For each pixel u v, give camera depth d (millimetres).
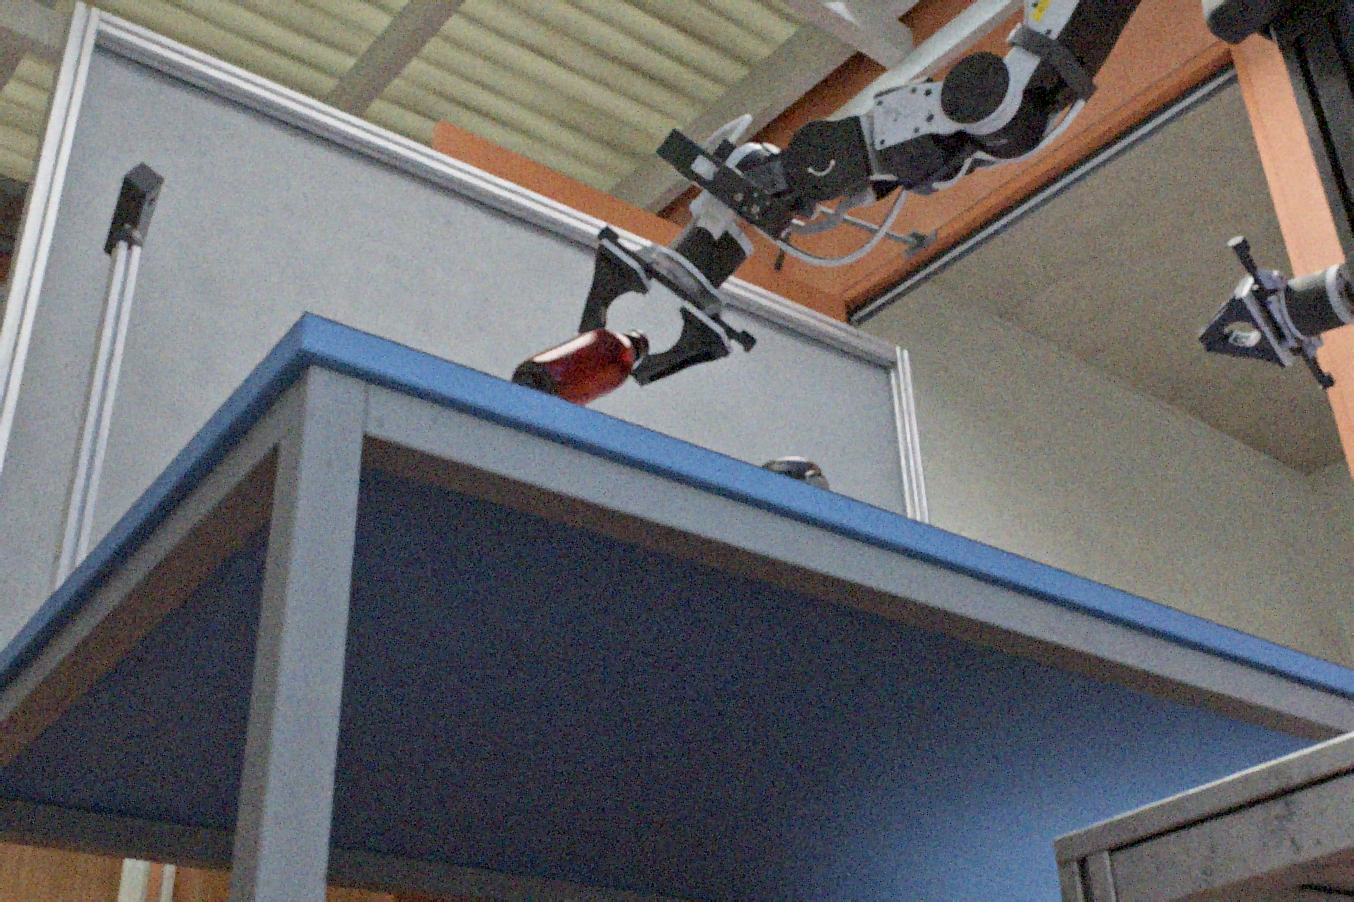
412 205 2140
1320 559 3911
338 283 2006
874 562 1033
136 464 1723
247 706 1262
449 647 1170
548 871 1738
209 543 933
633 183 3542
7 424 1615
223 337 1860
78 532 1289
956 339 3225
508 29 3151
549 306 2219
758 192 1224
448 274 2126
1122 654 1160
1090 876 881
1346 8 1132
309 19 3103
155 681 1209
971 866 1782
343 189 2079
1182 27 2465
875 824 1620
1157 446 3600
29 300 1691
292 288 1958
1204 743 1427
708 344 1261
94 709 1256
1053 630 1120
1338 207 1093
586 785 1473
